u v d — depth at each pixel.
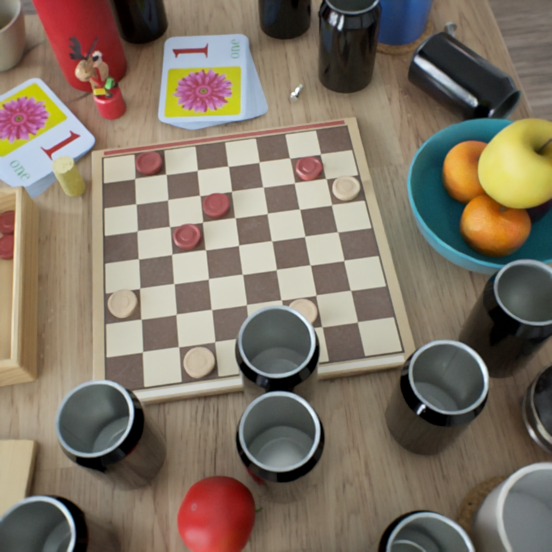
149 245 0.665
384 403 0.587
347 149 0.714
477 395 0.518
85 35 0.712
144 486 0.561
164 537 0.541
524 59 1.784
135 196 0.695
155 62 0.805
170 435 0.581
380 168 0.713
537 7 1.879
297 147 0.718
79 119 0.766
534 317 0.581
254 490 0.543
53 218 0.700
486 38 0.801
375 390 0.593
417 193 0.657
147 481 0.549
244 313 0.624
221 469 0.565
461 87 0.691
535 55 1.789
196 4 0.853
